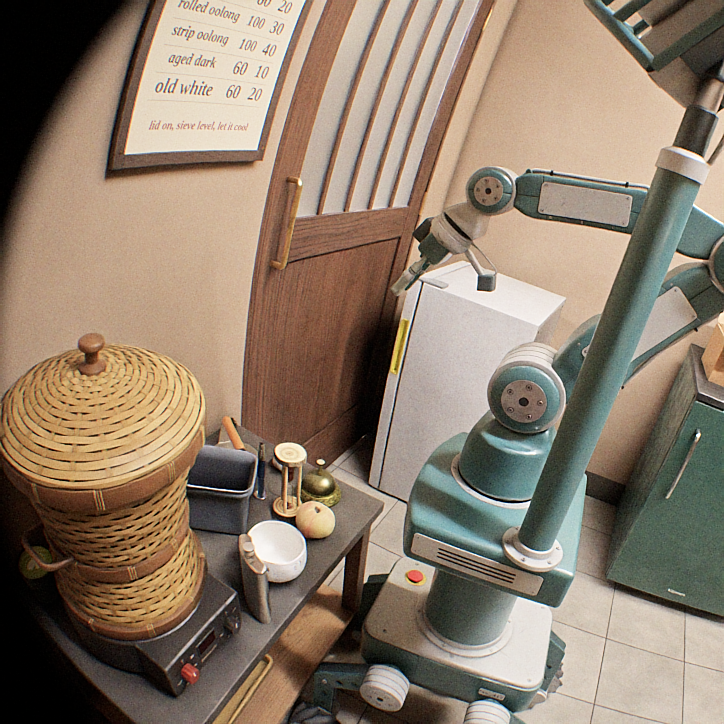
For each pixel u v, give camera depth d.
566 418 0.649
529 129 1.955
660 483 1.716
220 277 0.982
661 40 0.478
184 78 0.598
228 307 1.052
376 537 1.753
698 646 1.772
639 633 1.759
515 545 0.726
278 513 0.988
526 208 0.695
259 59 0.752
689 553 1.793
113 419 0.433
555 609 1.749
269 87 0.828
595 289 2.142
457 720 1.218
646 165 1.935
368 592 1.222
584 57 1.813
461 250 0.733
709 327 2.115
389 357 2.223
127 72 0.480
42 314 0.507
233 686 0.617
